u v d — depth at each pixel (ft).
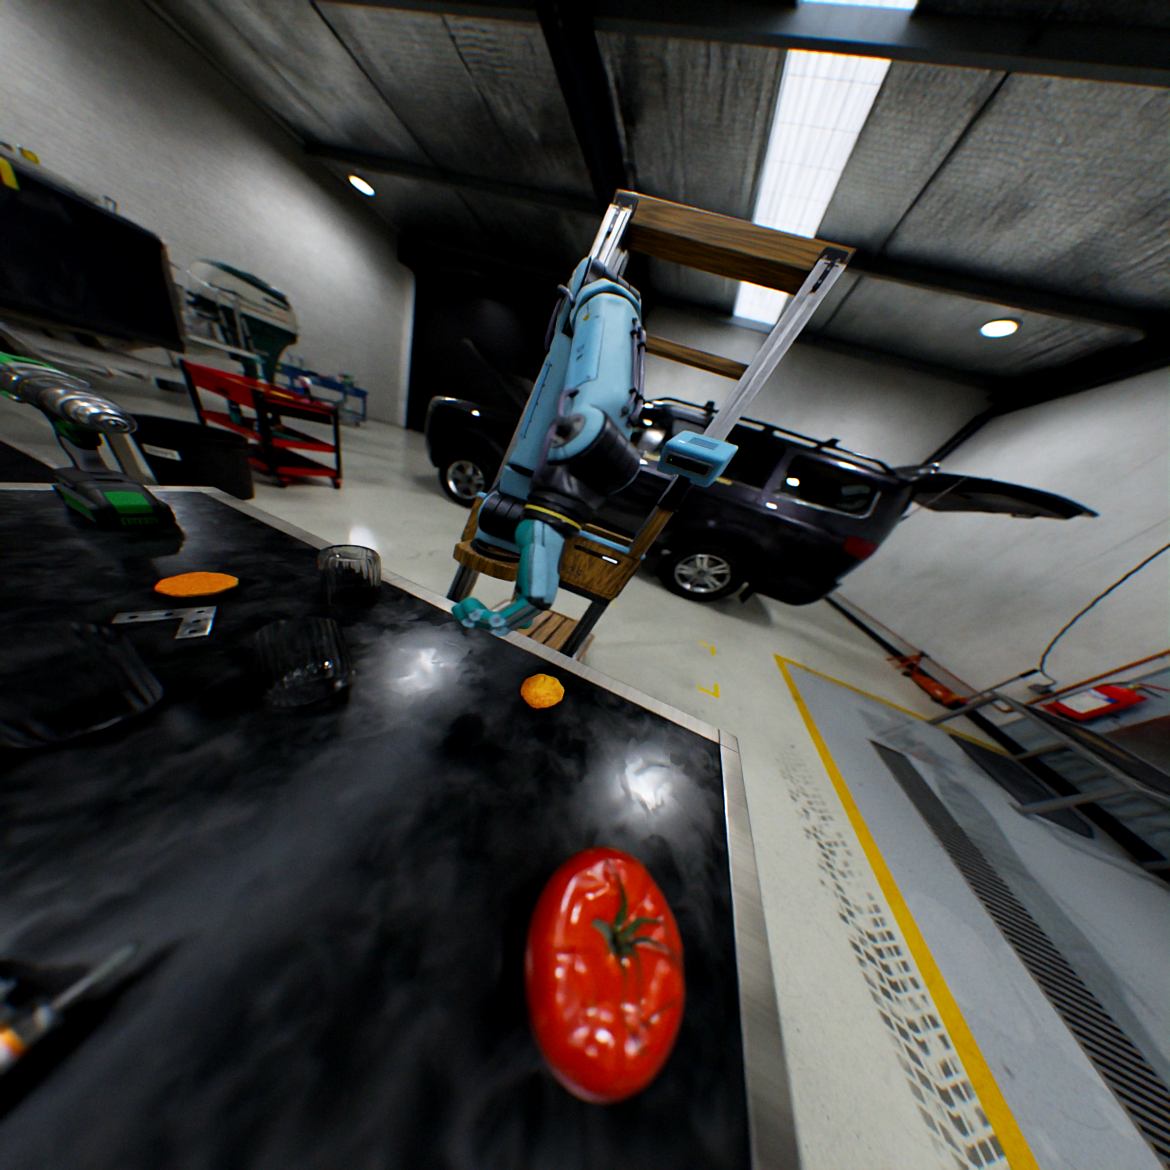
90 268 7.185
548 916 0.531
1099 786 5.564
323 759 0.758
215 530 1.462
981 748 6.546
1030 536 9.502
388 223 18.816
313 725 0.822
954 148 7.105
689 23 6.554
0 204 6.075
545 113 9.545
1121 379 10.170
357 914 0.557
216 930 0.497
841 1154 1.640
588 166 9.454
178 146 12.414
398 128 11.978
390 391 24.984
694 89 7.809
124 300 7.791
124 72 10.898
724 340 16.975
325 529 6.016
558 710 1.139
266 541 1.514
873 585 14.321
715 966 0.648
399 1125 0.409
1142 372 9.664
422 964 0.531
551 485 0.748
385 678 1.025
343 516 6.814
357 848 0.635
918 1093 1.915
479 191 13.318
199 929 0.492
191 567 1.197
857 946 2.525
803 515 7.169
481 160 12.078
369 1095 0.420
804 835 3.305
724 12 6.351
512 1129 0.430
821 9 5.978
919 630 10.747
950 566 11.327
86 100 10.690
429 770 0.813
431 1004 0.499
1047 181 7.141
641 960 0.512
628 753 1.066
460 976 0.532
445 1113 0.425
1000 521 10.729
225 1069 0.406
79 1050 0.388
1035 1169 1.800
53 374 1.023
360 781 0.742
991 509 7.911
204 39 11.230
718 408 18.520
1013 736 6.961
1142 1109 2.184
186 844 0.567
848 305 12.673
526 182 12.445
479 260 18.863
